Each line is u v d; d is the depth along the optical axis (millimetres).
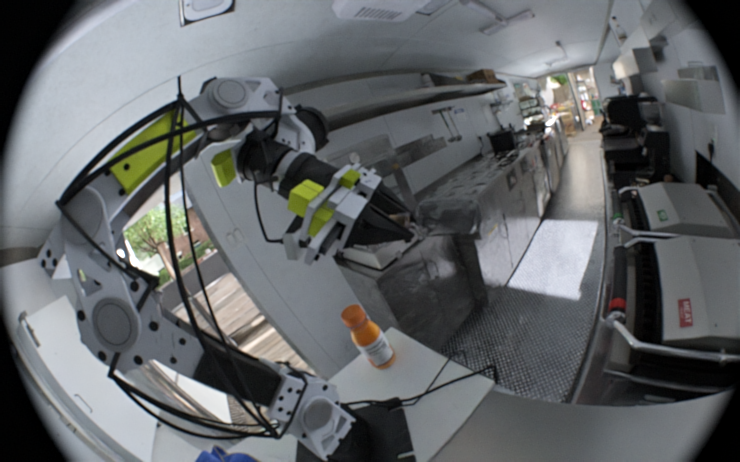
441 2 694
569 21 853
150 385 656
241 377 149
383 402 306
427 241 1182
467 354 1310
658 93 379
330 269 1347
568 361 874
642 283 204
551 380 846
